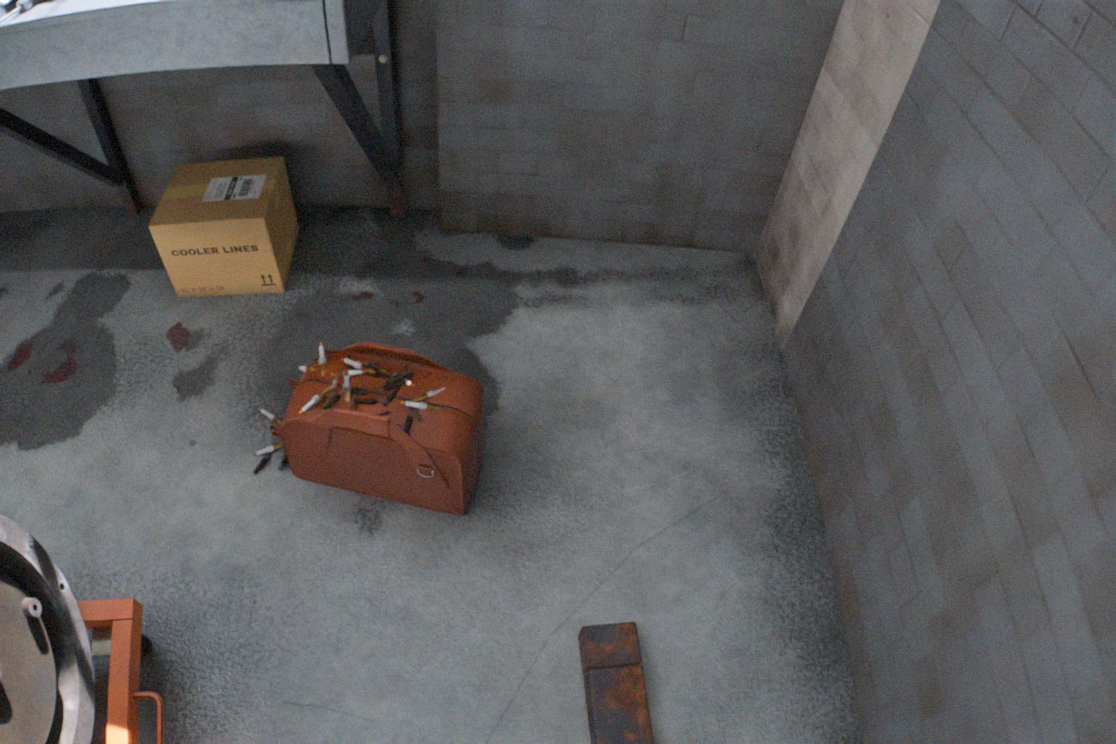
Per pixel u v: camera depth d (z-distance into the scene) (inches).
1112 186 24.04
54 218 72.14
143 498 50.86
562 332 65.24
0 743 22.77
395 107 63.48
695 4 52.16
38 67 33.66
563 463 56.25
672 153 64.60
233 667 43.46
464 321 65.27
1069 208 27.15
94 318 62.47
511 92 59.65
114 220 72.14
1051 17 26.61
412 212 75.07
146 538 48.74
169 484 51.93
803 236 61.06
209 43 33.93
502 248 72.16
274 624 45.81
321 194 73.61
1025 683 27.68
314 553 49.59
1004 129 31.88
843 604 48.91
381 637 46.07
